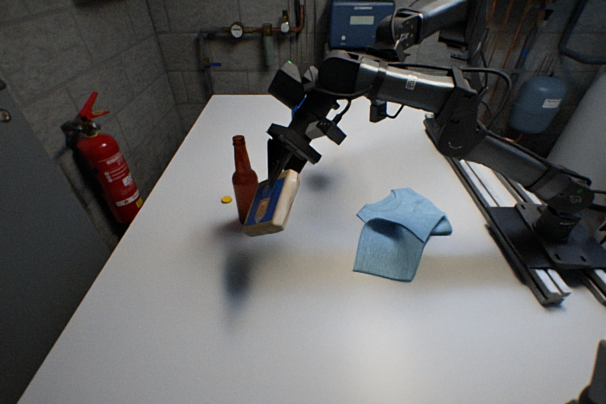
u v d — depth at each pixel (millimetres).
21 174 881
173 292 619
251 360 517
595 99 1802
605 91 1740
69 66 1242
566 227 620
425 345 534
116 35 1537
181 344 538
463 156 574
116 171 1311
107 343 541
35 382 493
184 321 571
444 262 674
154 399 473
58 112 1190
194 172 948
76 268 1091
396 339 543
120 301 604
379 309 588
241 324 566
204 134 1140
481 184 836
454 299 603
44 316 954
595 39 1878
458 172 915
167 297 611
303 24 1795
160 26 1892
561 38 1837
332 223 771
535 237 658
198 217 791
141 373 502
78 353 528
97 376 499
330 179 916
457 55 814
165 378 496
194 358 520
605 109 1747
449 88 511
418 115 1255
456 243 716
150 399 473
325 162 988
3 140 829
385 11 1558
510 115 2072
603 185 1876
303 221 777
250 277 646
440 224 738
